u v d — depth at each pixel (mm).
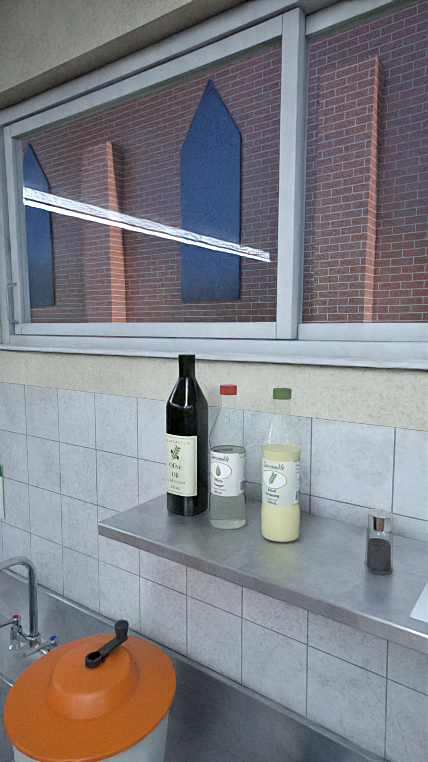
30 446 1427
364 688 895
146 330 1216
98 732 847
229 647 1067
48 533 1415
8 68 1316
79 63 1195
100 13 1110
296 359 895
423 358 838
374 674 881
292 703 987
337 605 624
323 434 893
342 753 916
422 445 796
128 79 1172
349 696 914
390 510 836
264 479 801
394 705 866
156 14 1022
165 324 1178
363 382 841
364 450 852
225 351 1073
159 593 1176
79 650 997
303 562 731
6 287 1483
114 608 1276
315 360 873
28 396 1410
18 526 1501
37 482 1424
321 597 639
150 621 1203
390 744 877
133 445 1181
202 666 1112
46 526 1417
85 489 1301
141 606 1217
